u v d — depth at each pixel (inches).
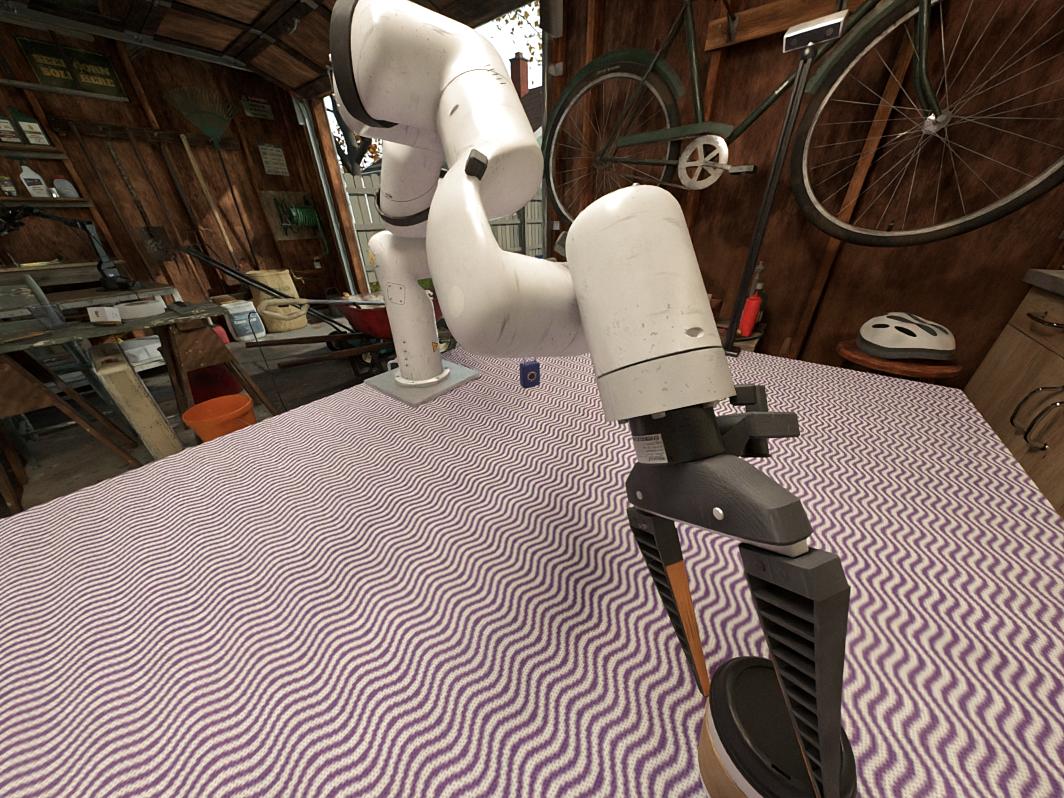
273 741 9.85
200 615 13.03
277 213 143.21
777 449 21.52
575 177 80.07
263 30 91.53
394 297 26.03
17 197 92.91
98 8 100.58
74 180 103.49
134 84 107.35
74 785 9.14
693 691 10.72
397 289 25.65
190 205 123.65
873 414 25.01
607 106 70.39
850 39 39.28
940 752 9.43
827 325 62.14
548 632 12.30
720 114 60.10
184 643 12.17
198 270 132.35
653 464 7.48
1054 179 34.46
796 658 5.78
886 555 14.82
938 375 42.32
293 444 22.84
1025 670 11.07
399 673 11.27
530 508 17.52
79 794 8.99
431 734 9.93
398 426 24.60
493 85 11.13
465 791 8.93
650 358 6.92
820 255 59.11
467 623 12.62
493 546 15.54
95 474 63.69
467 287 8.20
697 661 8.61
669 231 7.18
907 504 17.35
